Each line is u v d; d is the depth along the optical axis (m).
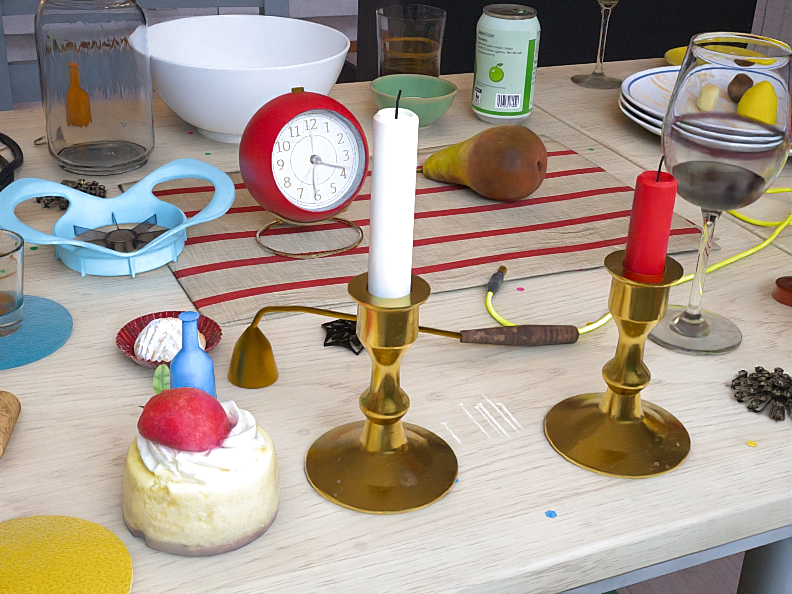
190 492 0.507
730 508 0.573
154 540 0.520
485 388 0.668
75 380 0.657
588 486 0.584
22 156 0.975
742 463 0.608
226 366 0.679
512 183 0.898
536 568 0.528
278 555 0.524
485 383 0.673
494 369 0.689
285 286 0.772
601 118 1.168
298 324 0.731
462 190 0.955
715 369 0.700
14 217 0.764
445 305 0.765
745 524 0.581
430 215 0.902
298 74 0.982
